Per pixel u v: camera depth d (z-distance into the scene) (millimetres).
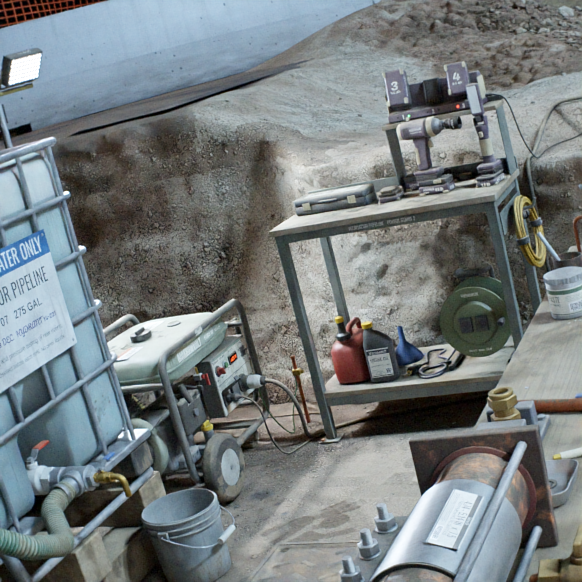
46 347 3165
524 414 1700
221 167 5099
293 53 7501
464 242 4419
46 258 3218
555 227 4225
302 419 4284
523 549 1380
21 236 3166
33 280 3149
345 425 4410
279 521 3702
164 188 5253
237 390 4237
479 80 3995
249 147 5025
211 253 5167
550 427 1735
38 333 3139
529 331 2229
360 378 4244
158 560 3598
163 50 8336
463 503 1221
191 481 4246
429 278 4571
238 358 4309
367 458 4048
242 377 4290
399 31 7242
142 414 4101
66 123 6530
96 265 5506
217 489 3857
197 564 3346
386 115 5627
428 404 4382
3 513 2929
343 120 5437
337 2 8892
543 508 1353
